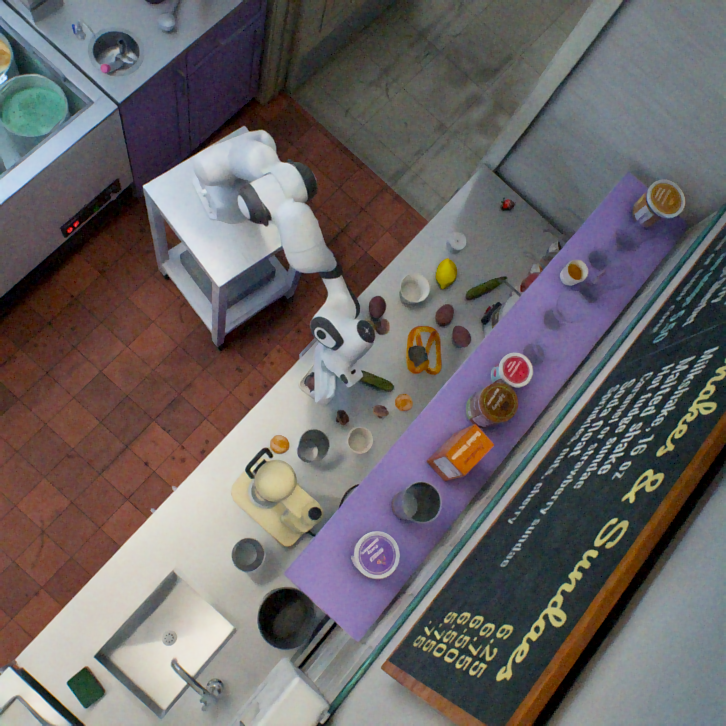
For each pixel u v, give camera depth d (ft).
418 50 13.127
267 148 6.874
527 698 3.133
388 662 5.015
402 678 4.560
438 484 6.704
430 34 13.244
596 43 7.091
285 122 12.359
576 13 13.925
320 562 6.369
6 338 10.808
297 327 11.634
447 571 6.022
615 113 7.554
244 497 7.942
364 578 6.407
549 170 8.849
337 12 11.489
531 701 3.096
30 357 10.811
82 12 8.933
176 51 9.046
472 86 13.167
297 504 6.639
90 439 10.716
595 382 6.604
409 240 12.302
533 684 3.175
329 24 11.523
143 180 10.952
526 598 3.911
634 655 3.007
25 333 10.871
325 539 6.418
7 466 10.437
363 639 6.475
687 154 7.323
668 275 7.124
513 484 6.330
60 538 10.360
